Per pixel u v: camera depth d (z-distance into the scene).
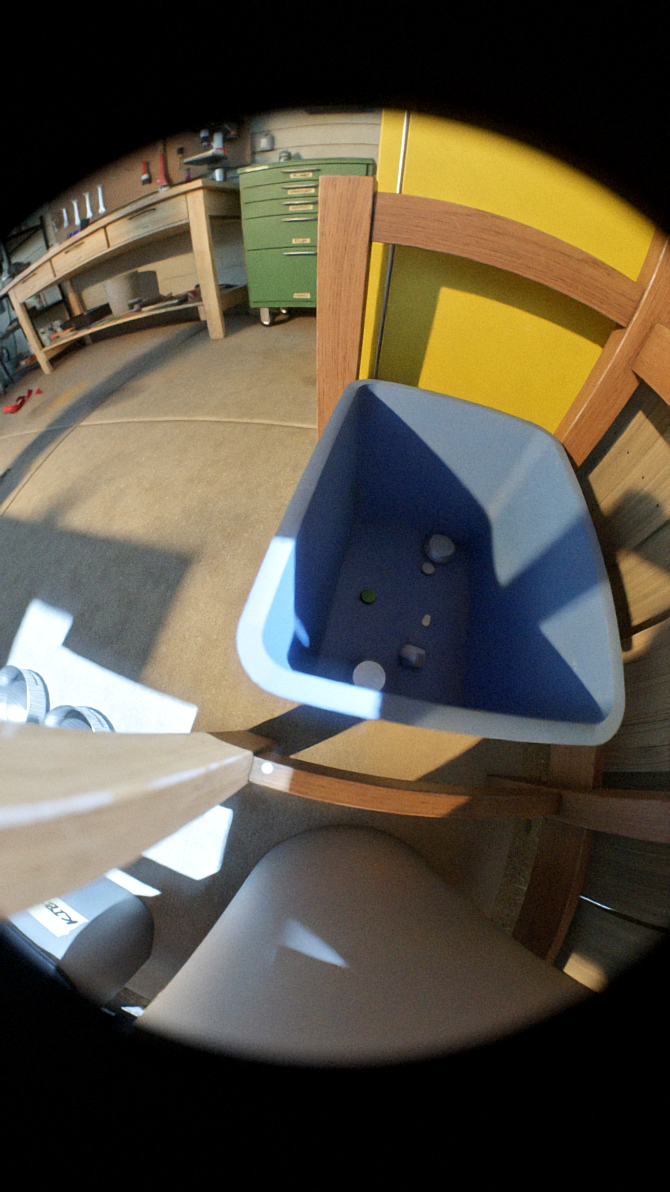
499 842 0.346
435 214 0.156
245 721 0.438
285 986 0.064
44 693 0.407
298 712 0.449
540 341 0.317
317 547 0.325
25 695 0.405
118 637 0.487
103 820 0.058
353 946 0.098
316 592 0.372
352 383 0.367
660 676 0.240
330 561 0.431
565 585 0.283
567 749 0.283
